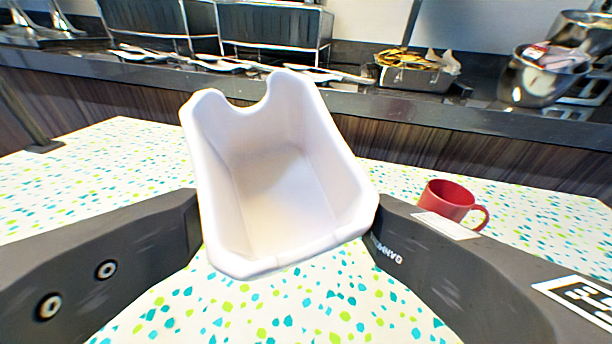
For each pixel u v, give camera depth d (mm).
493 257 52
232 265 70
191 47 785
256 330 271
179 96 836
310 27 662
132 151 593
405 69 621
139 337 257
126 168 528
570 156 653
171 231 71
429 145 729
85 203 425
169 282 312
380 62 708
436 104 572
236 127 129
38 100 1021
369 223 76
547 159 672
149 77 717
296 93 116
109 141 629
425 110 587
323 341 267
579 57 526
